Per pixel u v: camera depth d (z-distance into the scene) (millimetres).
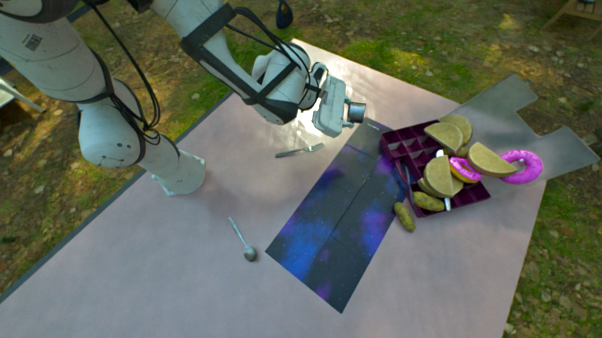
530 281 1379
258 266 670
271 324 601
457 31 2501
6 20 291
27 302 665
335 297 620
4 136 2217
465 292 606
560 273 1388
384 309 600
